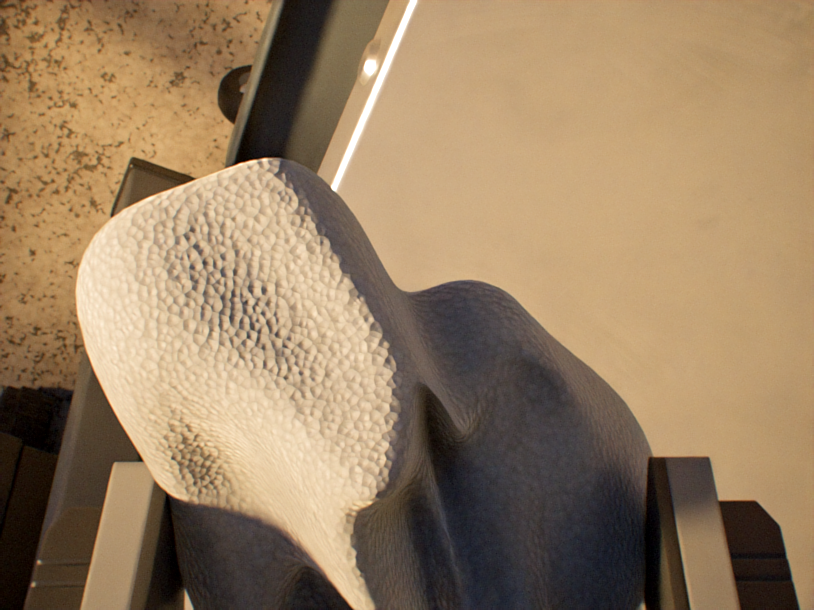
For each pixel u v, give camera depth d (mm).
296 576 263
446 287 264
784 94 402
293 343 240
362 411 236
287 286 241
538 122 405
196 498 257
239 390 239
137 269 241
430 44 398
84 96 1343
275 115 1255
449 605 253
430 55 399
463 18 395
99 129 1354
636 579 265
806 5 394
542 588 252
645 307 423
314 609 265
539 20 396
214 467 255
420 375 240
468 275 420
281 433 238
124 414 249
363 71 408
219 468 255
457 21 396
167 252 241
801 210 413
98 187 1372
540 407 260
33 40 1326
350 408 237
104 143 1358
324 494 235
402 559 249
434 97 403
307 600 265
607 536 261
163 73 1336
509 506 254
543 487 258
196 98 1344
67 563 254
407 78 401
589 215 414
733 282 421
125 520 253
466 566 253
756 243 417
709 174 410
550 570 255
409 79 401
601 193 412
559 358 264
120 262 242
